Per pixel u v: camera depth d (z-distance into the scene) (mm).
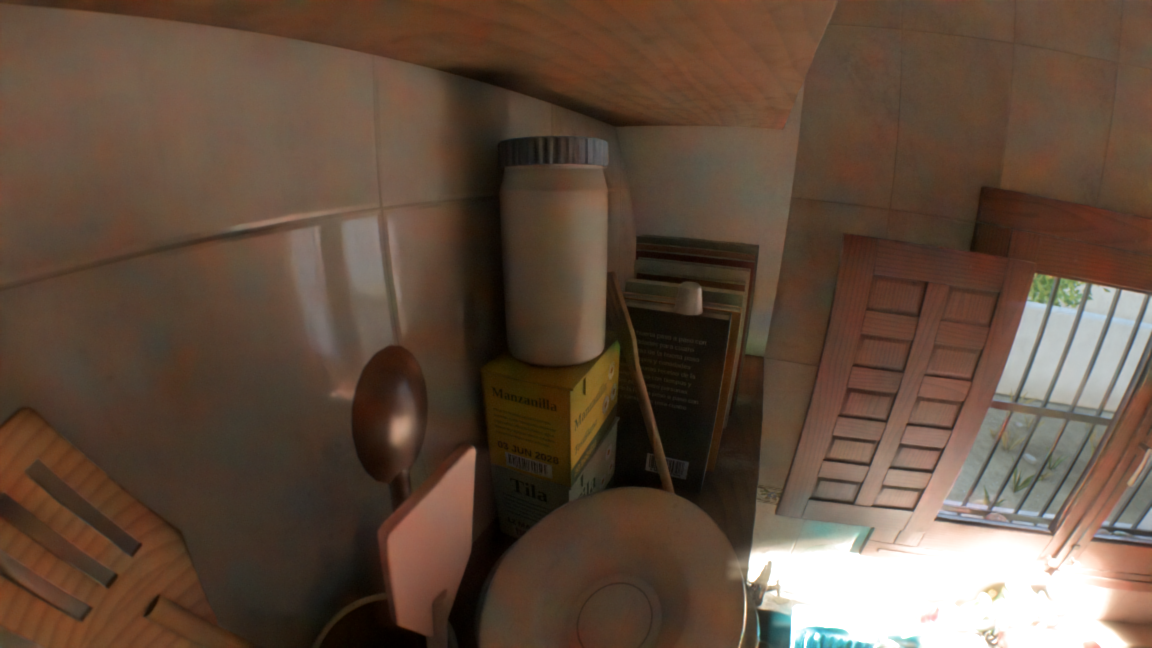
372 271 254
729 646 205
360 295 248
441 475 136
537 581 266
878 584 998
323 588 232
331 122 202
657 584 288
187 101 128
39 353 91
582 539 307
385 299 269
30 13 64
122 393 122
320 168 203
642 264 591
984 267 608
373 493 275
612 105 438
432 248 304
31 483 67
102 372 114
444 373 340
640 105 433
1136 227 448
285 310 199
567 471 352
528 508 392
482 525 425
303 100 182
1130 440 534
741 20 172
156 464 137
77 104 89
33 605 59
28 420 69
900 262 681
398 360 170
